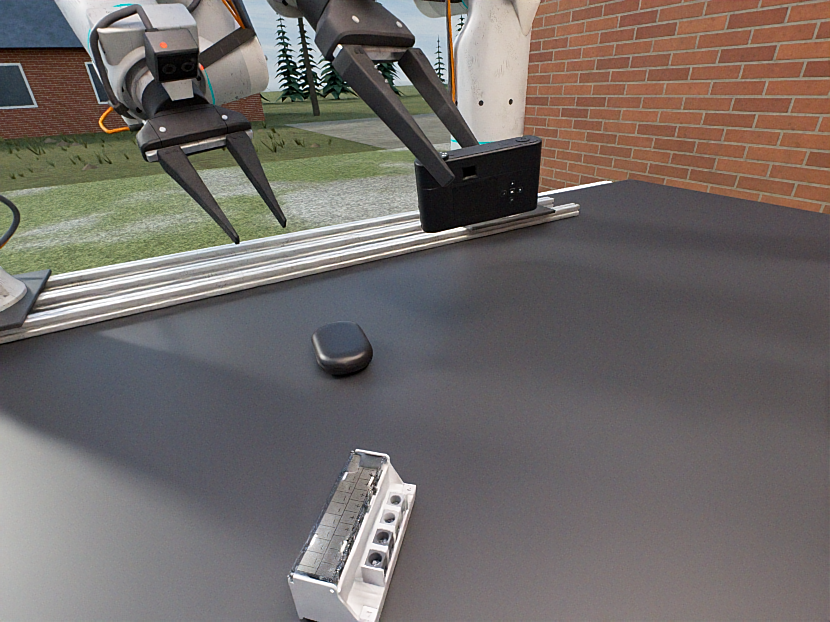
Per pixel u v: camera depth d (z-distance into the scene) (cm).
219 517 27.1
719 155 211.8
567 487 28.1
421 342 44.5
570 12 263.7
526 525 25.8
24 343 47.4
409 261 64.8
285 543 25.3
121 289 57.0
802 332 43.4
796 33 175.5
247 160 47.2
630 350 41.7
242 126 48.8
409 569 23.7
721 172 212.9
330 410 35.6
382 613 21.8
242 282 57.6
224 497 28.4
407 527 26.0
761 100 191.4
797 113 181.6
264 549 25.1
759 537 24.6
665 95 227.0
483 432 32.7
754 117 195.2
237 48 60.3
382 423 34.0
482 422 33.7
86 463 31.5
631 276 57.0
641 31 229.4
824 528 24.9
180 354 44.2
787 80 181.8
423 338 45.1
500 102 67.0
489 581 23.0
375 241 71.8
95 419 35.7
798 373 37.6
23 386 40.2
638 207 86.4
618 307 49.5
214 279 56.5
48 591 23.4
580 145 282.1
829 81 170.5
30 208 502.0
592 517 26.1
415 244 68.3
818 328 43.9
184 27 45.4
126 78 46.3
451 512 26.8
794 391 35.5
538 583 22.8
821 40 169.5
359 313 50.6
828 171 177.7
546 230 75.6
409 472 29.6
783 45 180.0
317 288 57.4
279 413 35.5
